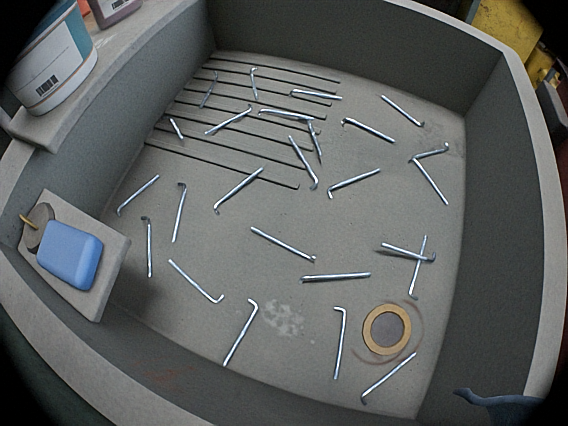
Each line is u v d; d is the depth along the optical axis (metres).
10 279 0.158
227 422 0.142
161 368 0.191
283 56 0.499
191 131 0.428
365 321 0.319
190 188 0.394
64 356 0.139
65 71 0.188
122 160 0.394
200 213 0.379
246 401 0.201
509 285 0.209
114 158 0.373
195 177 0.401
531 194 0.207
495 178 0.295
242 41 0.490
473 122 0.399
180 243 0.362
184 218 0.376
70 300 0.198
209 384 0.209
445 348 0.288
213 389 0.200
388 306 0.325
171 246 0.360
